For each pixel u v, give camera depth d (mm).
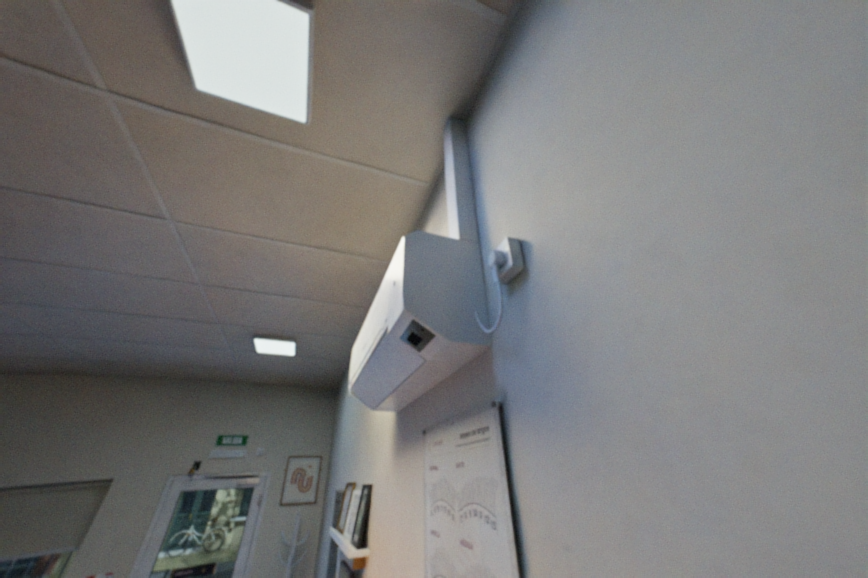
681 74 401
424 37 920
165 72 993
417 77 1008
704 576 304
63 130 1154
